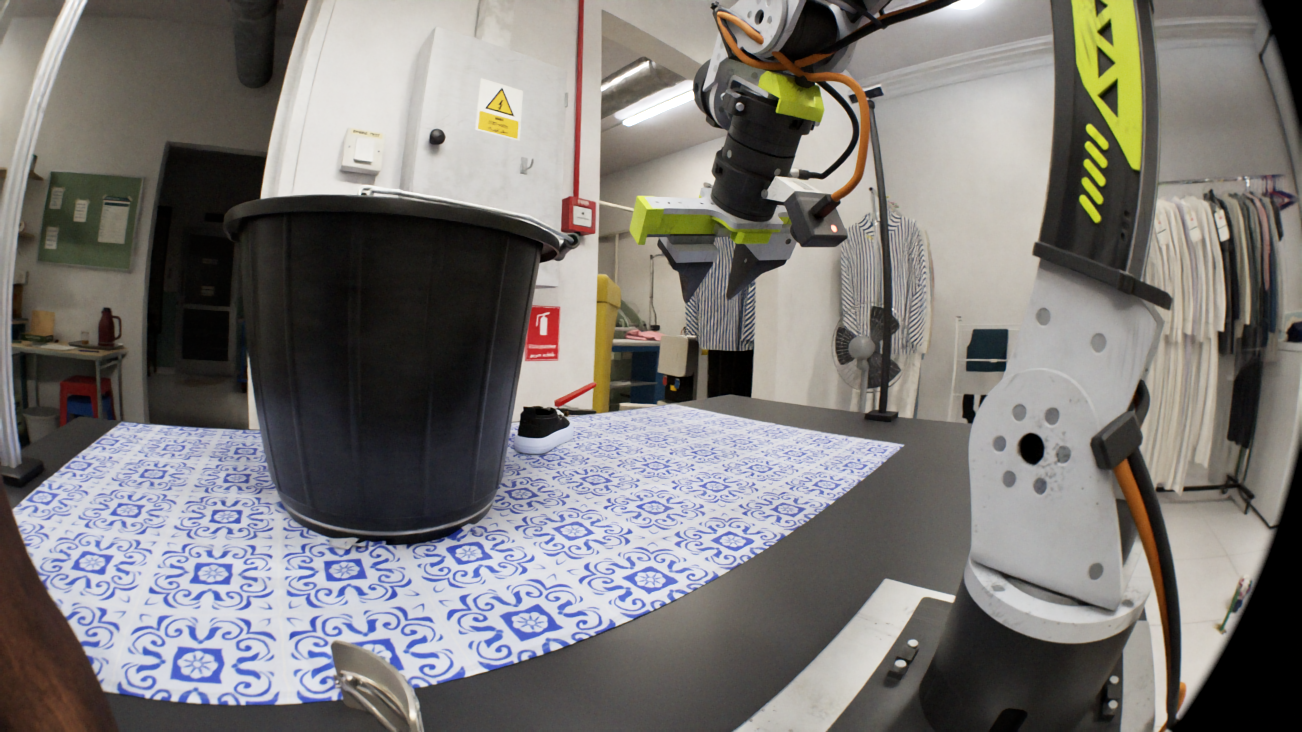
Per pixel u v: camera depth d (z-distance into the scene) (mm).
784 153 297
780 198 289
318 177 834
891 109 2859
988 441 108
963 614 92
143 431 428
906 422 697
